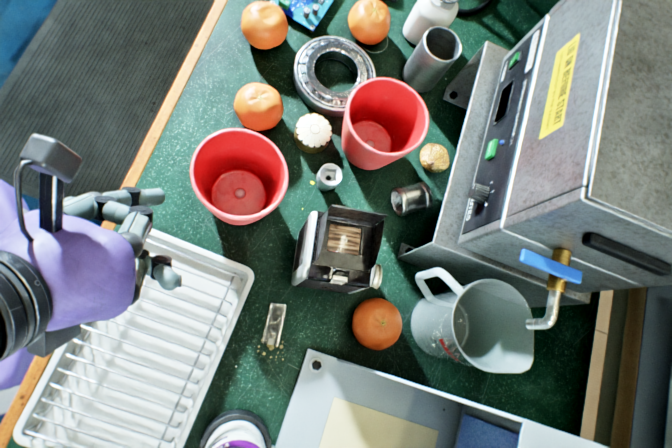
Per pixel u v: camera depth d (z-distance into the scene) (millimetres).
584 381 632
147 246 536
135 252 293
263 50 635
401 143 611
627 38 354
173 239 532
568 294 522
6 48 1312
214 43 620
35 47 1328
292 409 528
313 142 593
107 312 277
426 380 580
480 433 513
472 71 640
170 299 528
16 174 232
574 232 366
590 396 1284
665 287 615
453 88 687
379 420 548
